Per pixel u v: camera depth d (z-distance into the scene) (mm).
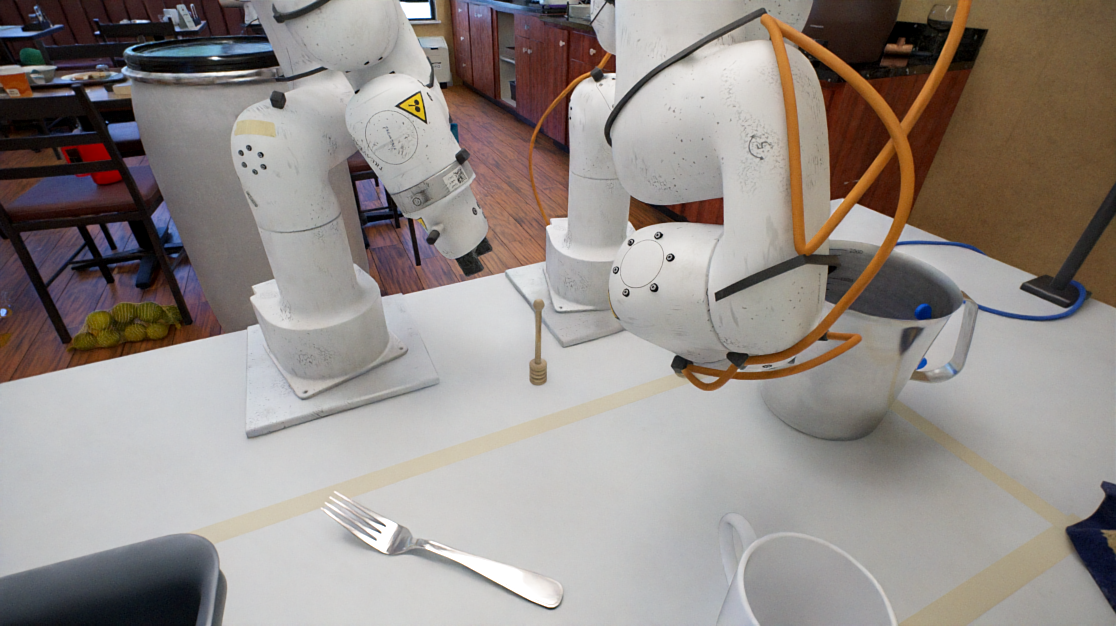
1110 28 1556
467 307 720
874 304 550
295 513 449
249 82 1242
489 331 674
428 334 667
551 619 378
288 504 457
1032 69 1740
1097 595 395
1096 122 1629
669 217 2803
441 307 720
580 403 564
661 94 293
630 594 394
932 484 479
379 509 453
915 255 857
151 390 577
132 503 457
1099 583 399
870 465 496
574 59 3172
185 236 1422
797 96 260
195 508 453
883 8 1616
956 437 527
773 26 262
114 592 271
